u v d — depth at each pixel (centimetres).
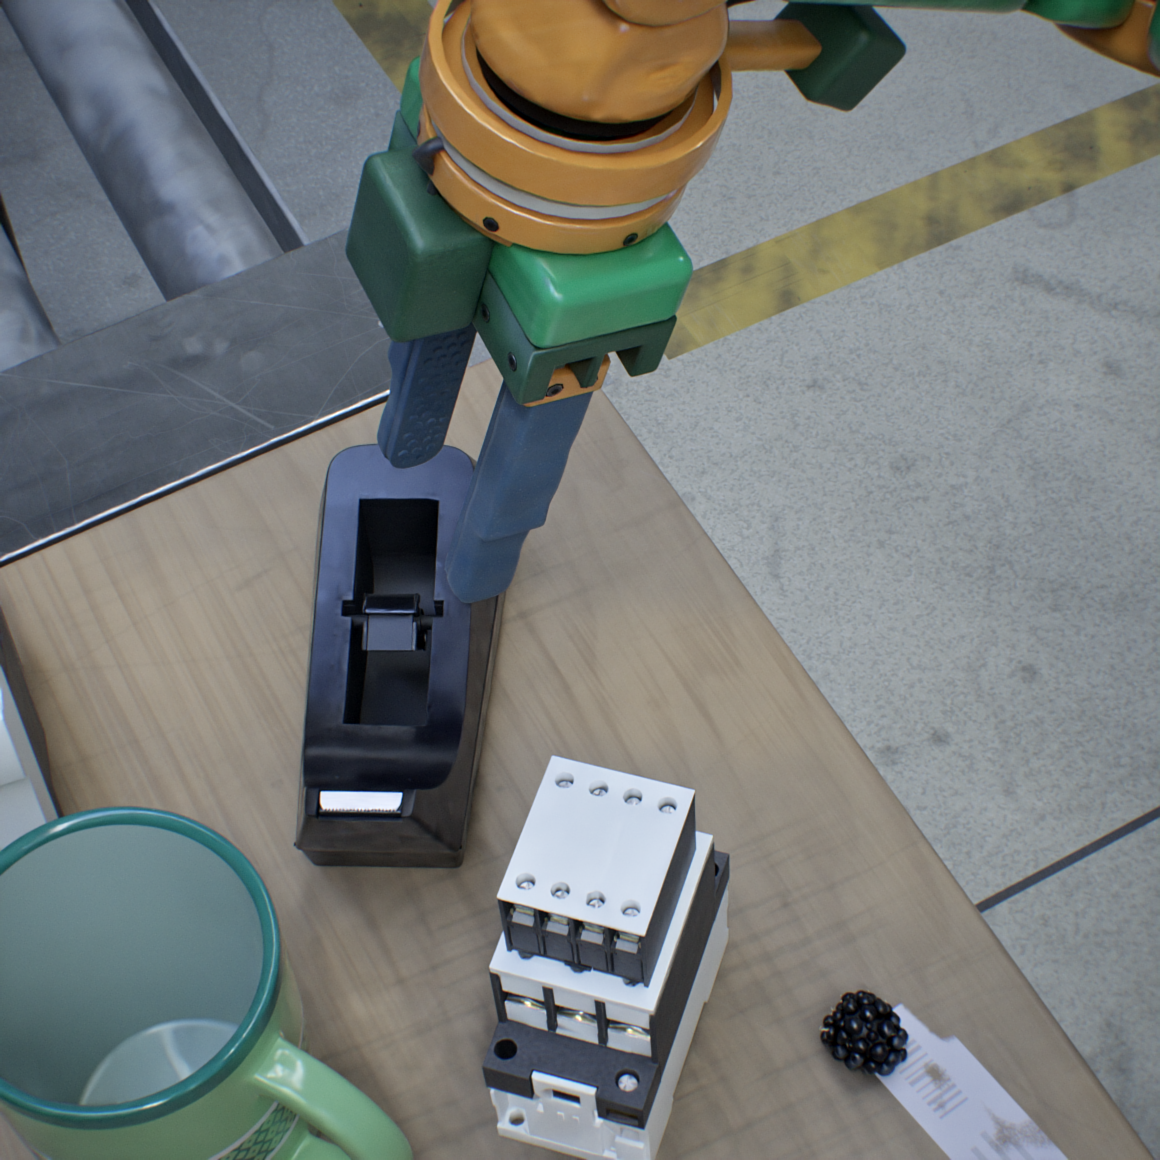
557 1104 61.8
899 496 180.3
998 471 181.3
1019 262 194.9
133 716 74.5
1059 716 167.2
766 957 68.1
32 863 59.3
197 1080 54.6
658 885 57.0
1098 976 154.3
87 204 205.6
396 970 68.4
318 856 69.7
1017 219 198.1
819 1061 65.9
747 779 71.8
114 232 203.1
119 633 76.5
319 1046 67.0
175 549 78.5
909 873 69.5
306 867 70.7
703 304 193.7
